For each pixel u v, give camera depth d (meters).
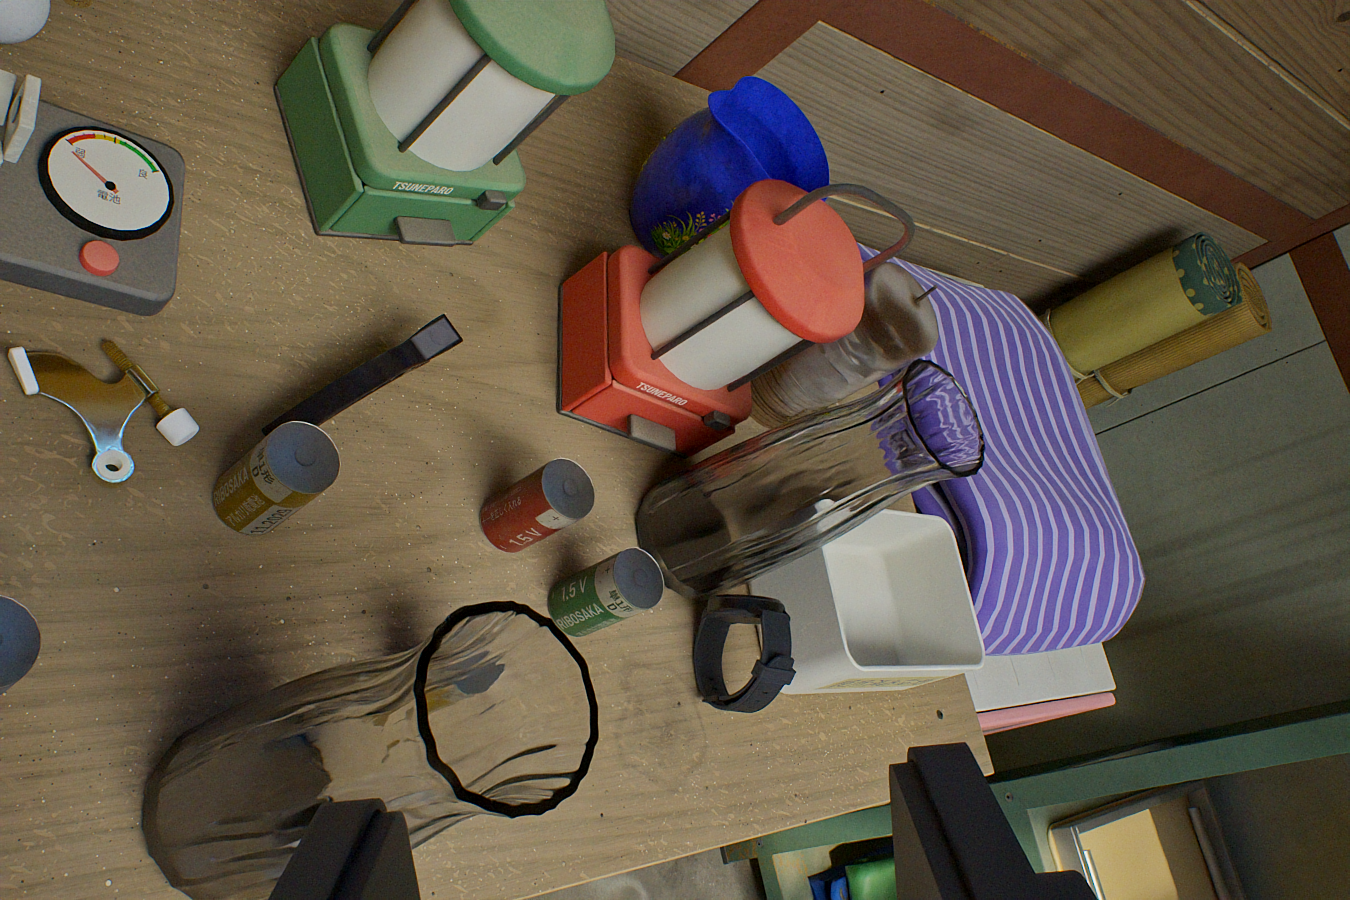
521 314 0.705
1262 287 1.639
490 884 0.549
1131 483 1.763
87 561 0.481
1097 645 1.265
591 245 0.773
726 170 0.733
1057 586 1.083
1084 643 1.154
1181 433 1.712
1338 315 1.564
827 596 0.696
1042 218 1.345
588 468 0.694
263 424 0.559
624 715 0.642
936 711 0.837
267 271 0.594
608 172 0.815
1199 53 1.072
